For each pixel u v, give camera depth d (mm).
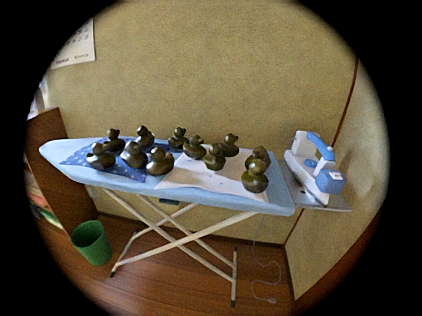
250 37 533
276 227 973
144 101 718
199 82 641
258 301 783
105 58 644
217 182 463
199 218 1045
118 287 806
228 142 569
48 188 791
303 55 528
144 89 690
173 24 548
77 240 864
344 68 515
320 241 654
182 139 624
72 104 785
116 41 603
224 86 633
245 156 607
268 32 514
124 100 730
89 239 959
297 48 521
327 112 608
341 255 498
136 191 437
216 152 486
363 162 474
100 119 802
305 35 494
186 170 510
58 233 979
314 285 597
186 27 548
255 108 655
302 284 709
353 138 535
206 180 466
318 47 503
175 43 581
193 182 452
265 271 934
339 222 555
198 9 511
